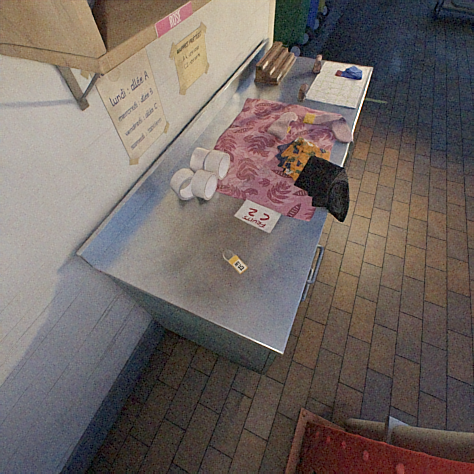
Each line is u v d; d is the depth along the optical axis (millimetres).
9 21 301
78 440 1033
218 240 787
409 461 426
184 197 862
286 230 797
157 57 768
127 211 818
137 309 1134
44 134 545
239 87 1289
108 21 360
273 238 783
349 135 1030
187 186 905
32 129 521
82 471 1110
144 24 347
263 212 837
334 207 834
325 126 1081
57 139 574
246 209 847
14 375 665
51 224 627
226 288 700
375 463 524
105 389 1099
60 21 273
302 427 1189
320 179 859
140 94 753
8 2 279
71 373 867
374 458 534
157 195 902
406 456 438
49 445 878
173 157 957
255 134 1070
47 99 529
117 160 755
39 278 643
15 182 524
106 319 951
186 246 780
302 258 741
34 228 591
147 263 753
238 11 1109
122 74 674
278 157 962
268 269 726
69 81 552
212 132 1091
